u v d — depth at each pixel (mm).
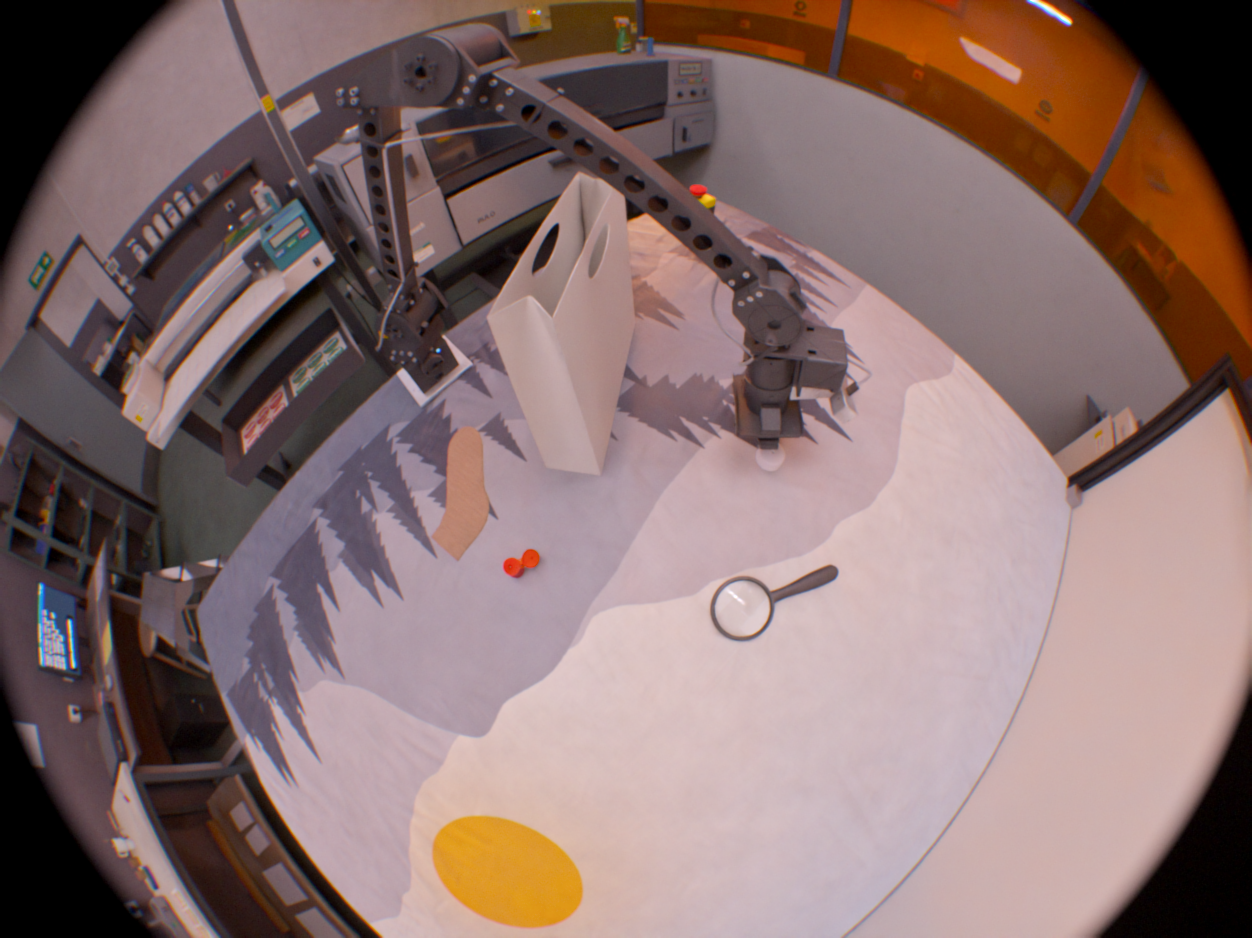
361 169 683
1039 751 233
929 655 418
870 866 283
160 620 600
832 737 390
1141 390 531
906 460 546
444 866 315
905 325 675
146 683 678
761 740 399
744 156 1551
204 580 803
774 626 460
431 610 480
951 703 380
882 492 526
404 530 528
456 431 593
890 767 356
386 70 139
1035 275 815
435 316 552
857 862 292
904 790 334
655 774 389
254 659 429
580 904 297
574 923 280
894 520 507
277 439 1018
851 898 259
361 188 730
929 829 290
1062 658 310
